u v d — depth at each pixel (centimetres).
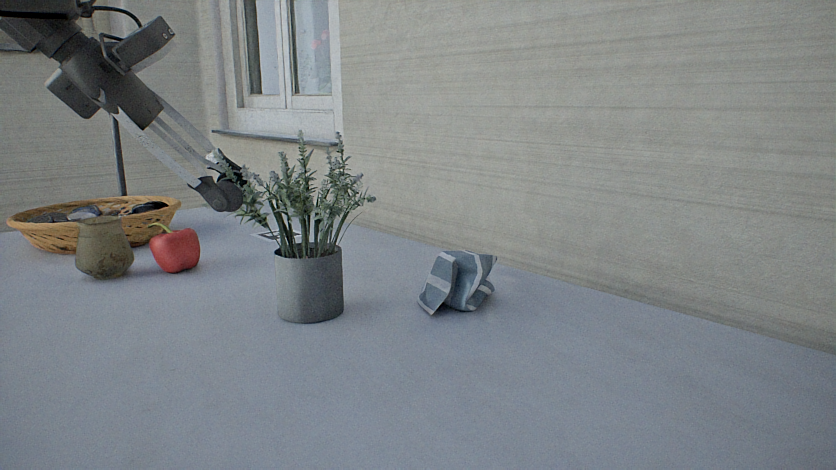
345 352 67.9
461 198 127.9
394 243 117.8
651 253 94.7
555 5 101.8
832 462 46.9
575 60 100.4
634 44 91.7
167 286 92.3
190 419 54.0
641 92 91.9
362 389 59.3
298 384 60.4
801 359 65.0
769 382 59.9
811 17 73.0
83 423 53.5
